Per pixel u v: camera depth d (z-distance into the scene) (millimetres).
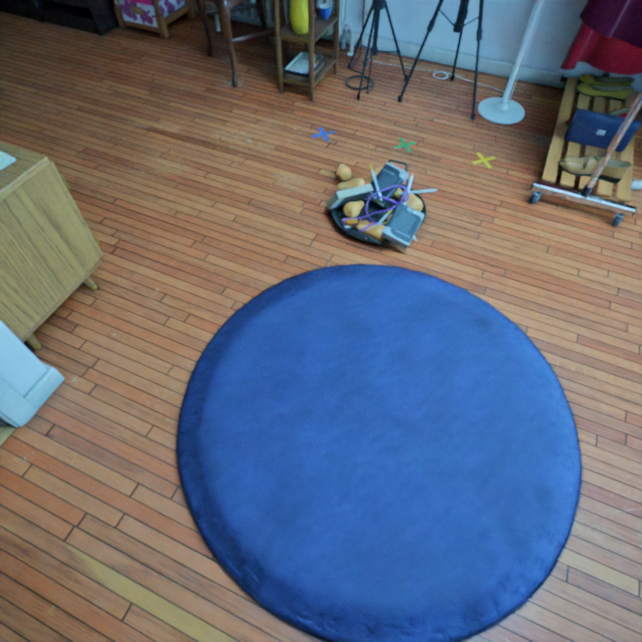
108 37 2885
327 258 1783
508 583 1123
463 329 1563
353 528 1191
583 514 1236
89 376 1472
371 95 2497
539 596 1124
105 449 1335
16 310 1330
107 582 1135
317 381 1442
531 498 1238
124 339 1556
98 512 1231
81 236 1461
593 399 1437
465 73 2647
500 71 2616
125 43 2839
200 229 1873
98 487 1269
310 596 1102
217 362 1481
